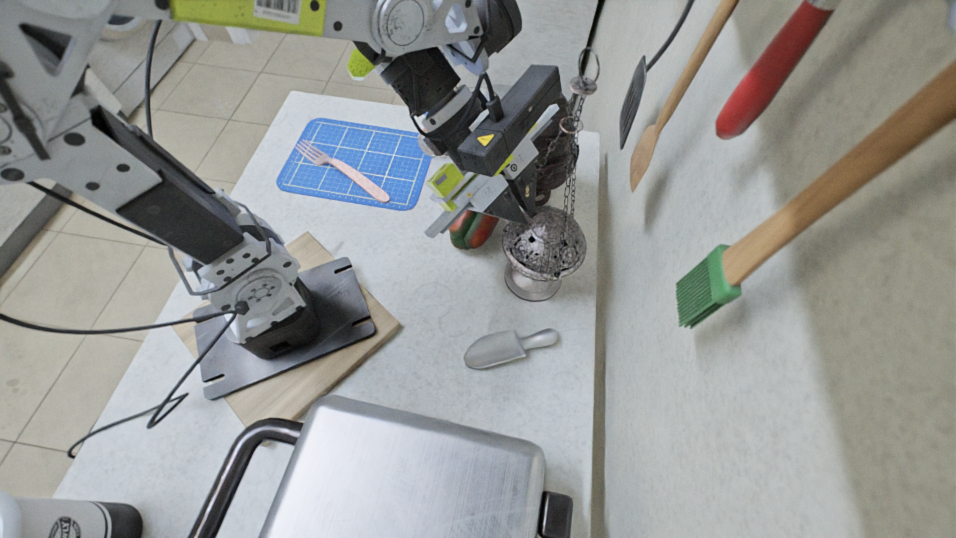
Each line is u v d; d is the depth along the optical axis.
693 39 0.458
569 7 1.143
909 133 0.145
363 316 0.536
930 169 0.174
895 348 0.177
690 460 0.327
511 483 0.366
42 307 1.341
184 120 1.775
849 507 0.187
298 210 0.648
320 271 0.566
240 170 1.650
